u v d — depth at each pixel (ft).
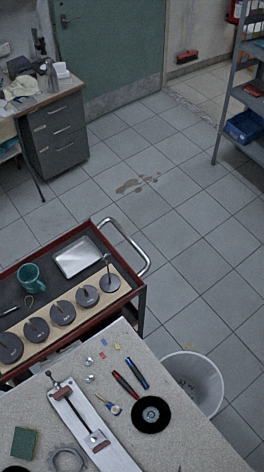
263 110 6.373
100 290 3.934
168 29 8.987
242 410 5.400
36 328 3.680
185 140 9.179
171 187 8.237
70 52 7.535
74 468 2.854
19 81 6.515
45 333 3.574
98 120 9.718
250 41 5.890
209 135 9.304
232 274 6.924
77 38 7.351
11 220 7.779
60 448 2.907
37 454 2.923
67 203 8.017
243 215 7.752
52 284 4.033
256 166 8.633
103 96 9.262
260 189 8.189
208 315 6.450
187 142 9.133
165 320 6.422
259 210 7.828
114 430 3.082
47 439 3.018
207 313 6.474
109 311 3.763
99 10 7.094
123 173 8.512
